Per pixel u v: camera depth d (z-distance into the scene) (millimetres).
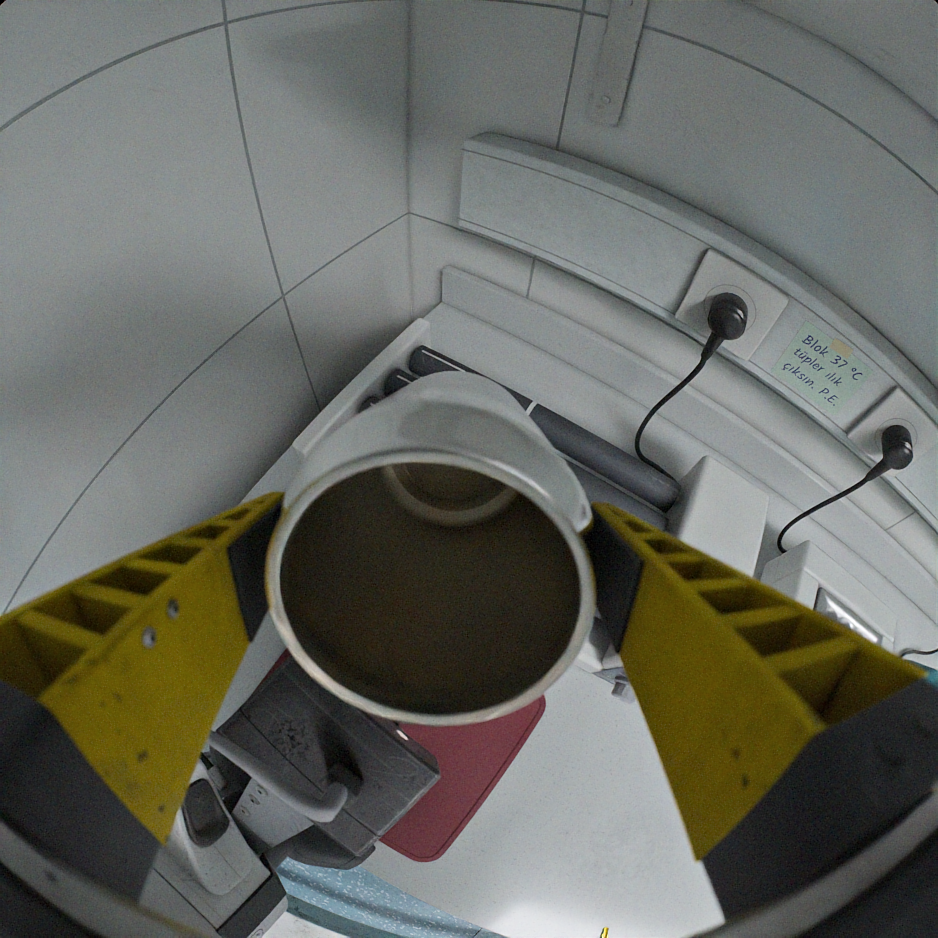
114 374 274
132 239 224
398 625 115
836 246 247
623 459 375
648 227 318
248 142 257
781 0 86
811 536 452
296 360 495
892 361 244
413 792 116
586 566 67
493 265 511
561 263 402
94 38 84
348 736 122
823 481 423
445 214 483
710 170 276
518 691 77
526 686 76
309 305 460
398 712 77
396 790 115
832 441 387
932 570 363
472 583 140
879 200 186
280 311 424
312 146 316
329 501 120
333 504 124
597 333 499
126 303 252
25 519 231
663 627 58
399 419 72
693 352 439
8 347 167
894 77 85
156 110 168
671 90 235
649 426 512
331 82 274
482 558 155
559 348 538
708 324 322
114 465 315
